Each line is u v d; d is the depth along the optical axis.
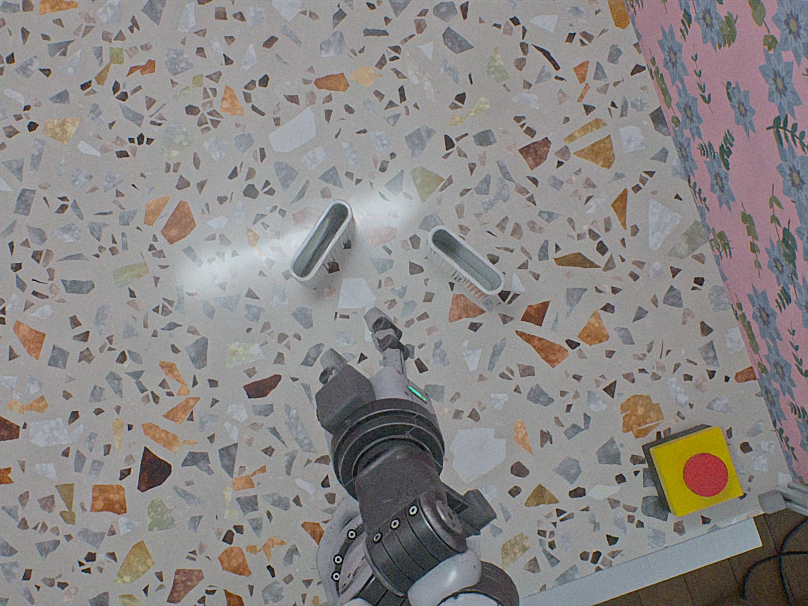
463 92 1.056
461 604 0.538
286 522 1.040
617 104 1.056
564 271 1.050
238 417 1.043
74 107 1.054
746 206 0.922
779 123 0.801
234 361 1.045
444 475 1.042
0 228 1.049
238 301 1.047
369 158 1.053
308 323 1.047
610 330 1.048
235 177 1.052
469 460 1.043
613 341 1.047
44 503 1.040
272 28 1.057
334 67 1.056
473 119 1.055
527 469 1.043
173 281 1.048
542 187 1.053
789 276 0.880
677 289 1.050
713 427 1.002
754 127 0.849
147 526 1.039
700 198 1.032
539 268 1.050
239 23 1.057
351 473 0.619
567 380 1.046
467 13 1.058
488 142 1.054
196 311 1.047
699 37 0.898
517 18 1.058
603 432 1.044
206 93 1.055
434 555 0.546
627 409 1.045
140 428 1.043
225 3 1.058
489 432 1.044
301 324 1.047
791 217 0.837
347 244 1.050
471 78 1.056
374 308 0.739
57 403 1.043
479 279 1.039
